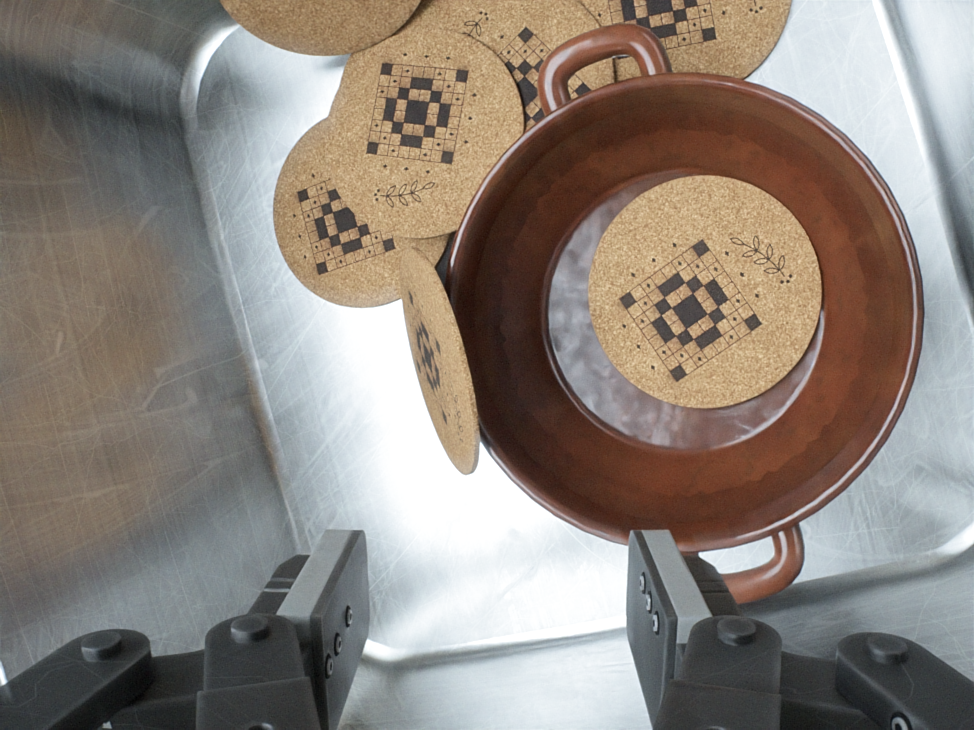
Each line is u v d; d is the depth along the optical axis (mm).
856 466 285
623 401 359
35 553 280
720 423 347
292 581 131
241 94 413
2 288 296
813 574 347
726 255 337
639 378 352
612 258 352
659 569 126
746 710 78
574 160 335
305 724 76
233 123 415
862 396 304
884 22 320
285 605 114
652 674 120
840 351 320
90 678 91
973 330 320
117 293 351
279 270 414
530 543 385
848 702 94
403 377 398
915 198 323
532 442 344
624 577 373
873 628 300
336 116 384
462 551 396
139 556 324
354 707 370
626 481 343
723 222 336
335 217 399
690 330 344
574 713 310
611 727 291
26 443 289
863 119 326
